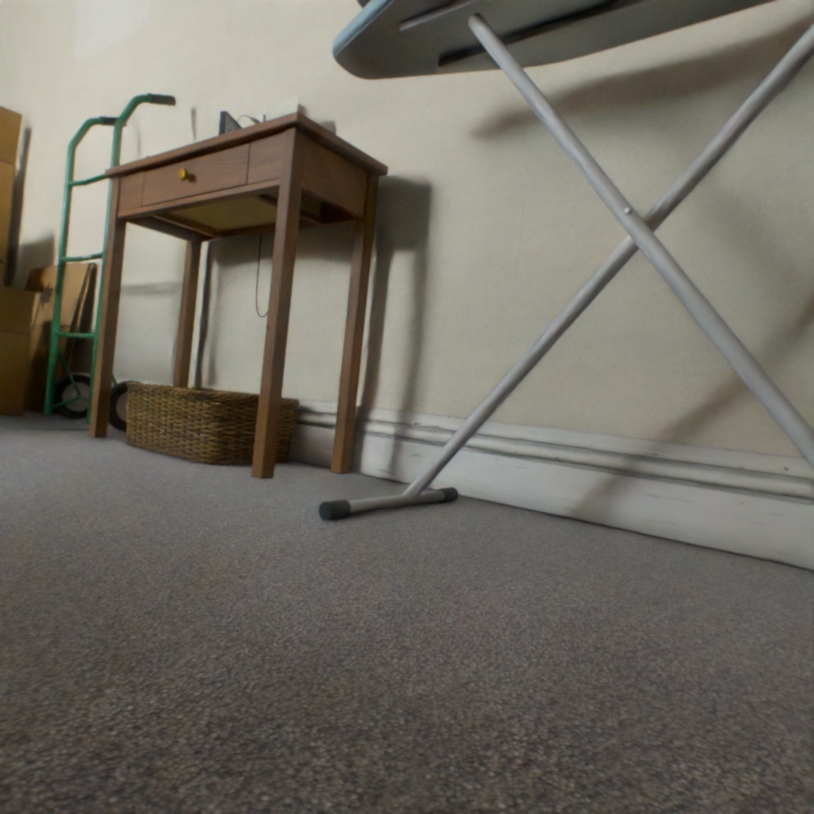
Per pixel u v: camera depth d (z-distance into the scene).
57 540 0.664
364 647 0.462
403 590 0.607
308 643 0.459
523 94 0.902
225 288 1.842
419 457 1.336
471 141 1.324
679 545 0.984
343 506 0.917
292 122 1.202
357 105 1.542
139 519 0.793
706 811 0.310
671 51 1.077
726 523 0.963
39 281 2.576
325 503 0.902
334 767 0.313
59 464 1.164
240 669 0.408
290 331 1.652
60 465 1.154
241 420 1.386
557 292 1.182
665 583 0.740
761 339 0.967
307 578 0.615
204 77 1.968
